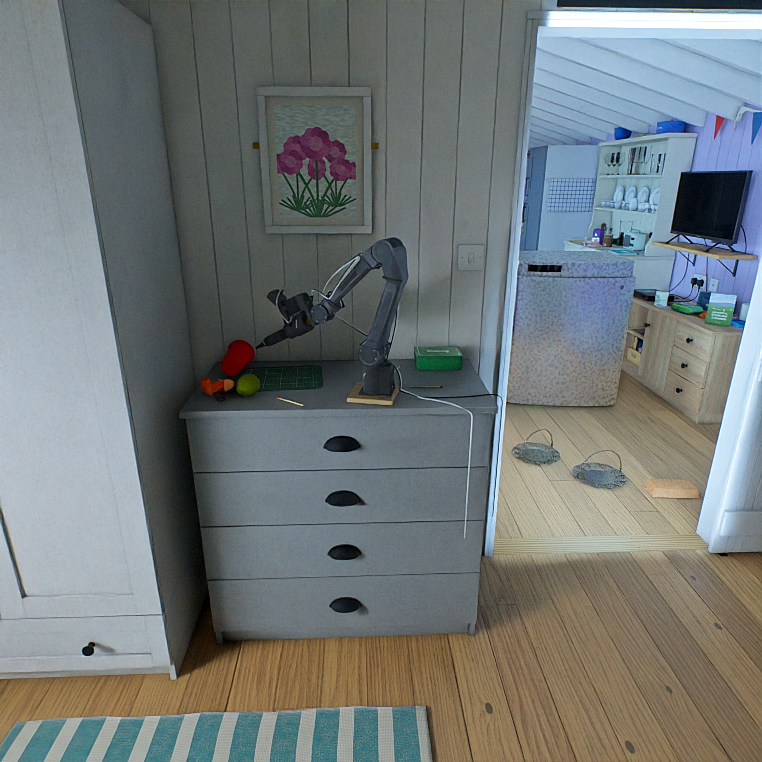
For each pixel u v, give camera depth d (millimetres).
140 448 1432
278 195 1732
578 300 3384
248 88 1632
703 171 3706
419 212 1776
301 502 1621
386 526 1663
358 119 1668
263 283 1832
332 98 1645
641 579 2113
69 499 1444
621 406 3719
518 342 3532
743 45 2682
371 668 1727
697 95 3488
